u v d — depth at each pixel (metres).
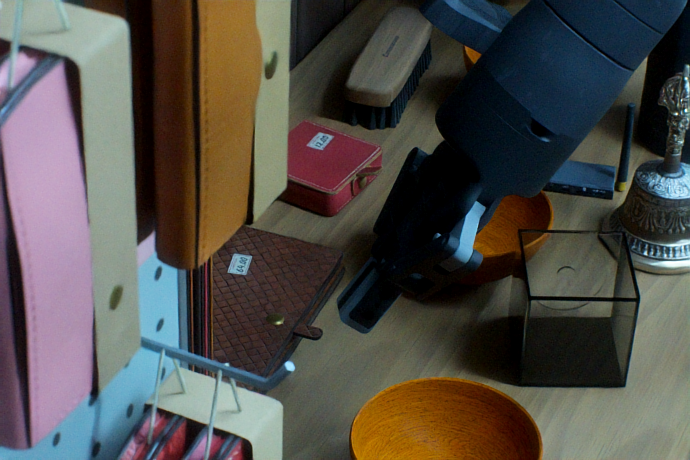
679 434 1.183
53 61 0.459
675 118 1.292
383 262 1.031
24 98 0.446
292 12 1.534
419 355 1.243
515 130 0.977
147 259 0.665
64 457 0.646
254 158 0.580
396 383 1.218
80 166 0.475
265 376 1.199
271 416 0.664
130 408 0.688
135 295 0.526
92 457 0.668
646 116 1.463
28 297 0.470
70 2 0.561
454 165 1.022
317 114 1.498
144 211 0.577
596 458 1.161
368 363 1.235
